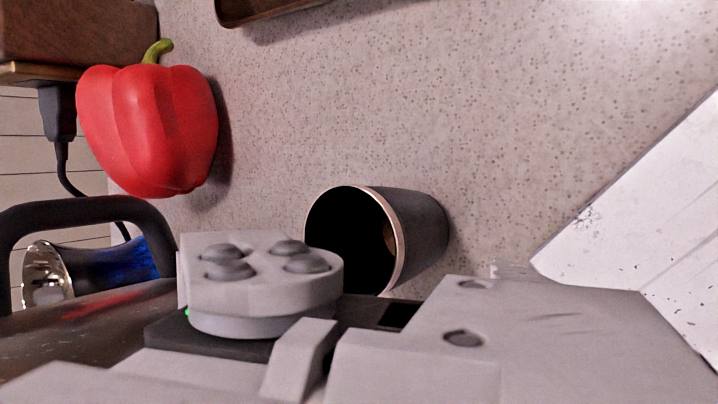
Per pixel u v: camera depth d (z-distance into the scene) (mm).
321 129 288
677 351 51
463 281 75
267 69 310
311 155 294
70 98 355
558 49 205
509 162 222
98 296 239
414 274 220
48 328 206
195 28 349
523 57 214
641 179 177
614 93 194
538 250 202
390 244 261
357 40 266
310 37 286
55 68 325
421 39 243
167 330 65
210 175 355
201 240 83
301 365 52
